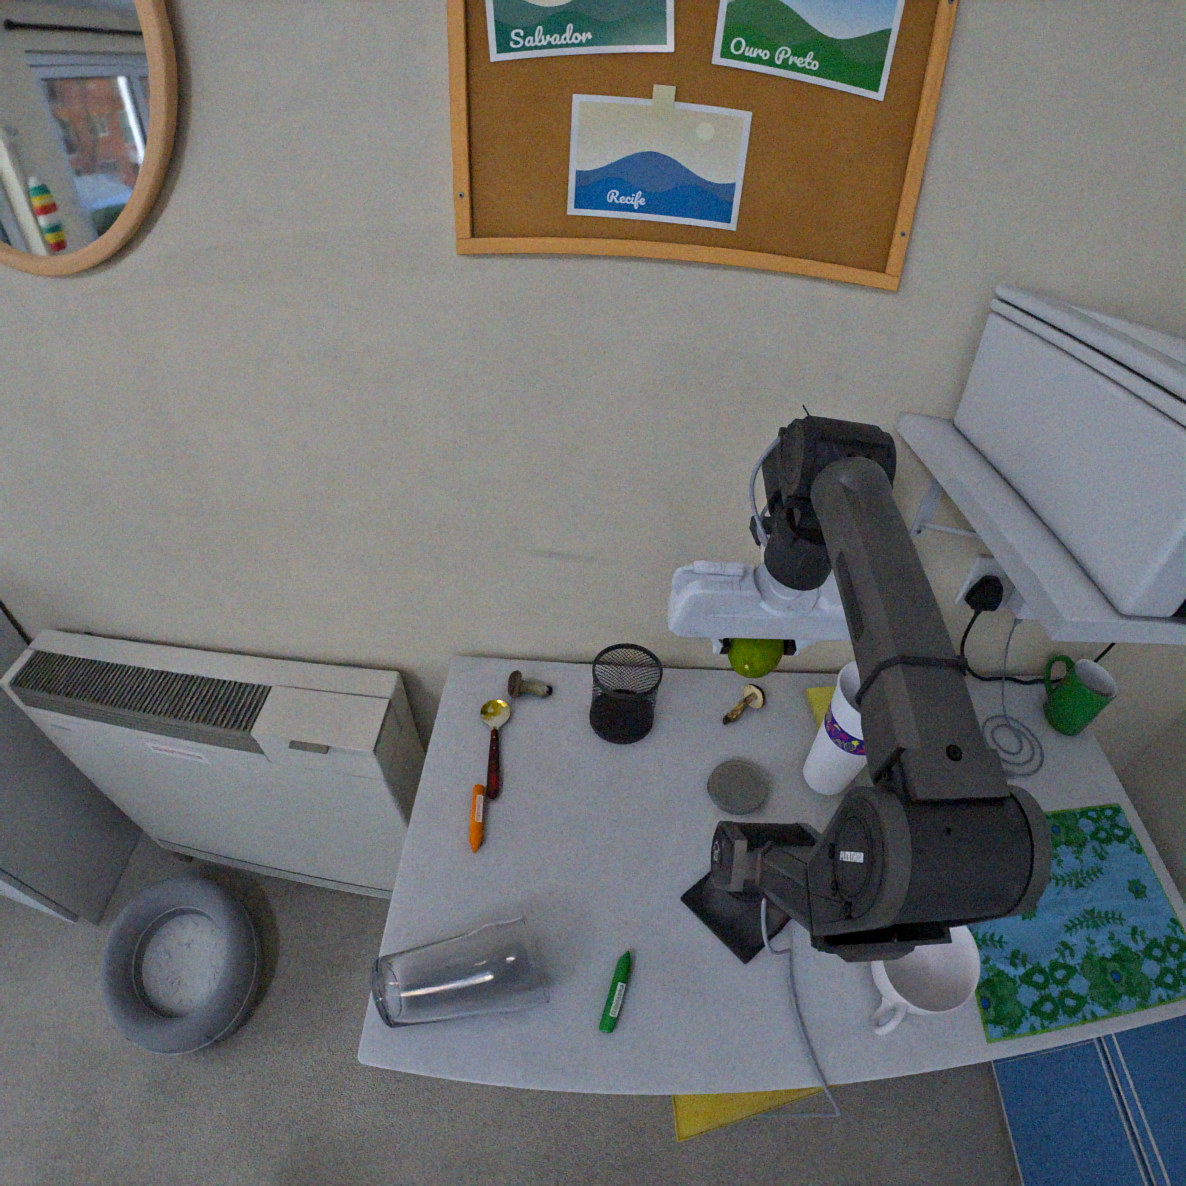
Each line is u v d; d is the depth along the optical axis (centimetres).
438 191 43.7
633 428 58.8
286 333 52.7
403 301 50.7
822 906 23.3
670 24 33.1
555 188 42.7
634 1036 44.5
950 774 20.6
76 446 61.7
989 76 32.6
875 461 34.6
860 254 44.0
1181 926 45.8
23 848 85.7
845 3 30.5
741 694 76.6
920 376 51.8
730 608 50.8
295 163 41.4
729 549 68.2
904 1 29.6
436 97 38.2
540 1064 42.4
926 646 25.2
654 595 73.7
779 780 66.3
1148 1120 50.5
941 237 42.4
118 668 80.1
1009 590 68.2
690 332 51.6
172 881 104.5
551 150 40.6
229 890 116.1
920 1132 79.0
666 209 43.3
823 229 43.1
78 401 57.2
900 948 23.1
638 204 43.2
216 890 105.4
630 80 36.4
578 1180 76.9
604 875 57.4
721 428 58.1
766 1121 84.2
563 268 48.3
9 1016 83.0
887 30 31.3
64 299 48.5
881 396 53.8
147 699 84.0
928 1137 78.0
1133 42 28.2
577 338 52.8
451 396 57.4
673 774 67.2
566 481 63.5
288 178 42.3
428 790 64.5
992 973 45.9
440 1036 43.8
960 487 43.7
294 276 48.7
